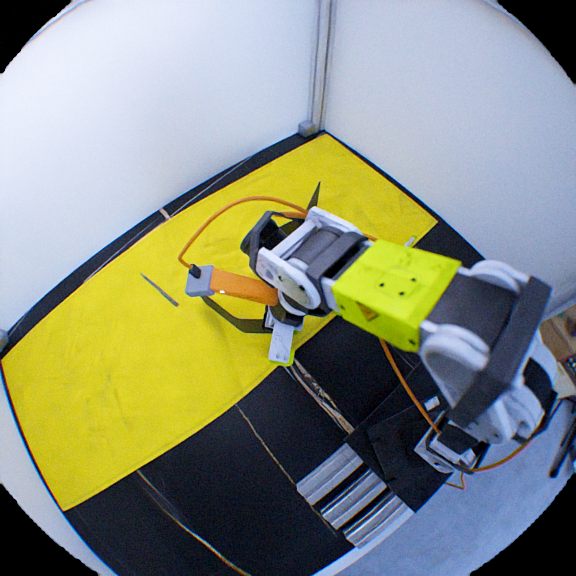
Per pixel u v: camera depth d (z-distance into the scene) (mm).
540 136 336
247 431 471
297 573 339
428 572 798
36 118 313
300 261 246
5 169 323
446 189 615
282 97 678
